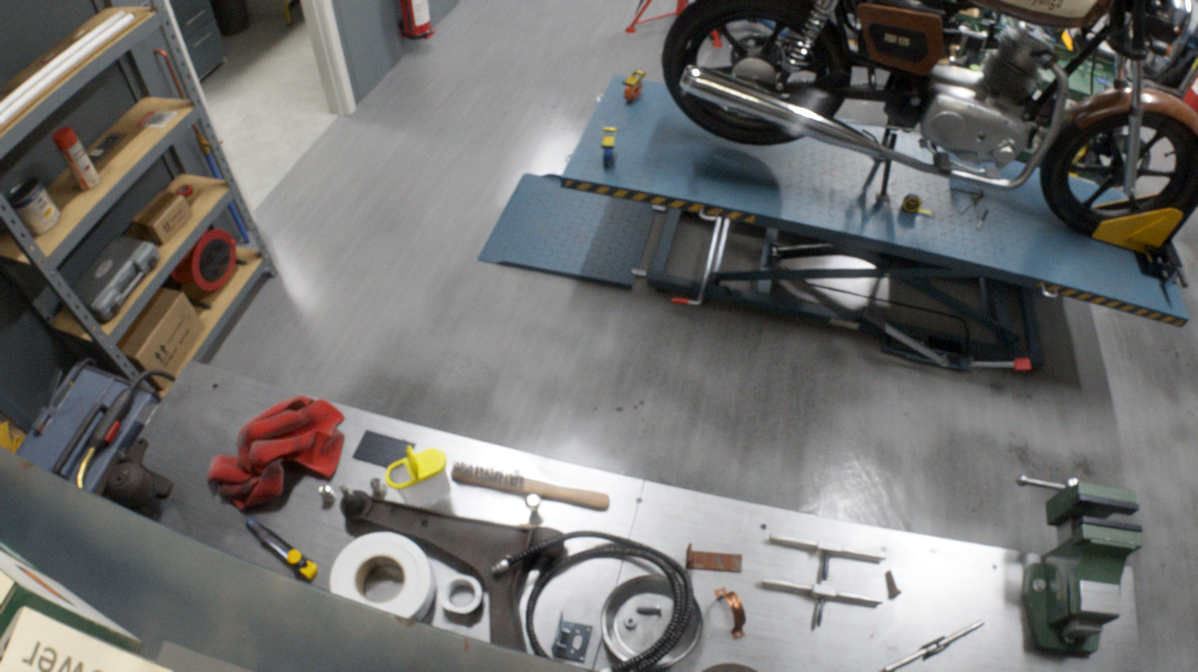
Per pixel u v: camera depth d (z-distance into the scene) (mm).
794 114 1901
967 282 2738
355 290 2540
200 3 3227
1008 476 2159
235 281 2386
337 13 2910
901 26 1686
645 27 3978
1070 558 964
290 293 2515
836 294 2648
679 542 1078
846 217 2106
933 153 1948
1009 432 2273
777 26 1907
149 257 1881
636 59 3712
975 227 2125
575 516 1098
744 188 2164
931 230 2097
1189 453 2226
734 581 1039
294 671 207
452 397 2266
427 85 3467
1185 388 2433
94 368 1309
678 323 2515
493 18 3991
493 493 1115
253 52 3724
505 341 2424
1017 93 1803
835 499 2094
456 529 1034
